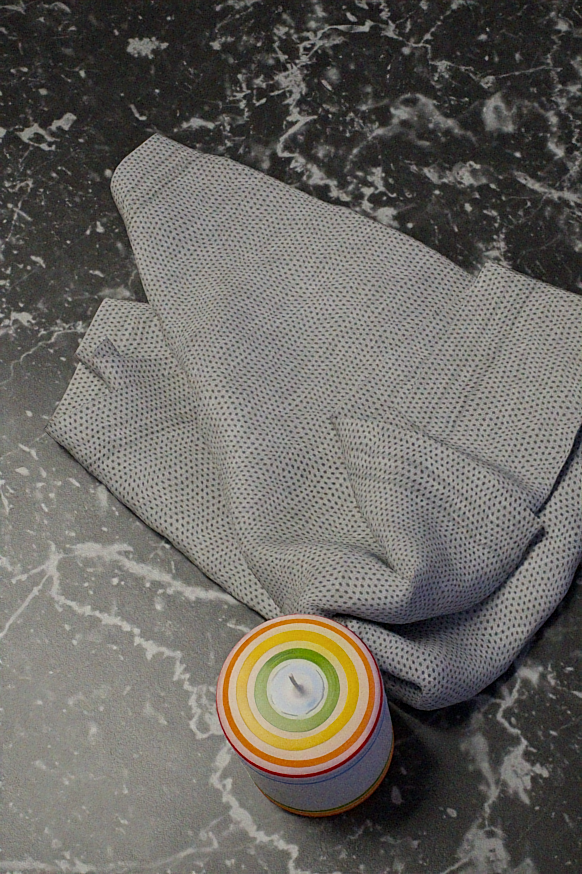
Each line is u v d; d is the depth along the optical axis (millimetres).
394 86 639
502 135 625
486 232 609
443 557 524
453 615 540
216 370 571
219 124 639
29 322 613
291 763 466
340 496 558
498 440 557
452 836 523
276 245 609
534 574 542
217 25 658
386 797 530
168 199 617
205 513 564
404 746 536
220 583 557
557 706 537
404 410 568
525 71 636
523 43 641
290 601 522
